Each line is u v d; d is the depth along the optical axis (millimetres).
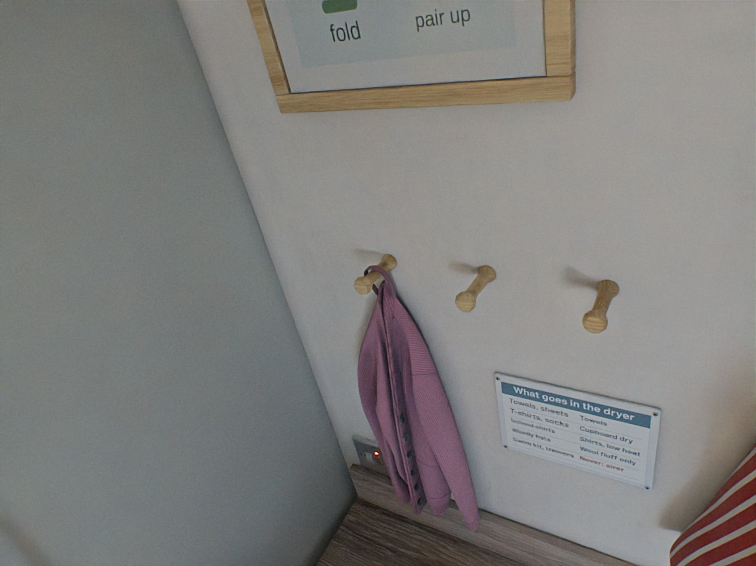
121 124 613
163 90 654
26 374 558
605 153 508
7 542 563
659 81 452
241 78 675
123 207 628
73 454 613
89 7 567
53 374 582
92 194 594
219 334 780
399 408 804
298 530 1009
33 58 527
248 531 887
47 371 576
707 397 604
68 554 622
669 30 429
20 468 565
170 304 701
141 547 708
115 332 639
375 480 1066
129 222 637
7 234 527
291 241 808
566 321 641
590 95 485
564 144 522
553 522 885
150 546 721
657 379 624
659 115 467
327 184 706
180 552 767
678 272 538
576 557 874
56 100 550
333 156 674
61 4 543
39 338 565
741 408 591
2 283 528
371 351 803
